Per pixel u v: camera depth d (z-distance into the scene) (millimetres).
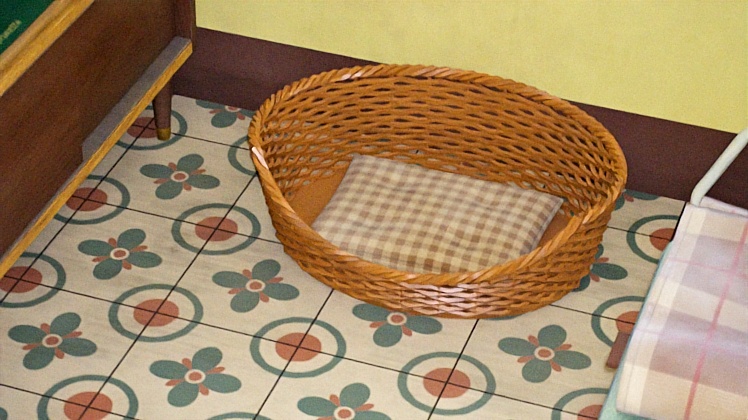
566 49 2704
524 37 2717
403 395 2421
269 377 2445
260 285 2599
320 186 2769
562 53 2710
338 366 2464
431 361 2476
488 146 2773
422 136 2792
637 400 1886
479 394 2425
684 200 2775
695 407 1872
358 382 2440
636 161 2767
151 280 2603
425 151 2799
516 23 2709
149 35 2714
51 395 2409
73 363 2460
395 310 2559
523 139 2737
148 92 2693
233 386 2429
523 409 2403
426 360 2477
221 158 2845
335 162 2787
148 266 2628
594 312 2564
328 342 2503
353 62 2839
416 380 2445
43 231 2690
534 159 2741
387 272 2501
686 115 2697
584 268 2589
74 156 2511
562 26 2686
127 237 2682
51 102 2412
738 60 2622
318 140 2759
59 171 2477
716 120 2685
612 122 2744
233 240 2680
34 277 2604
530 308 2548
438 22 2751
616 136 2755
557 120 2690
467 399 2417
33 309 2548
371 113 2772
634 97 2710
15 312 2542
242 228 2704
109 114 2637
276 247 2669
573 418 2391
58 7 2384
